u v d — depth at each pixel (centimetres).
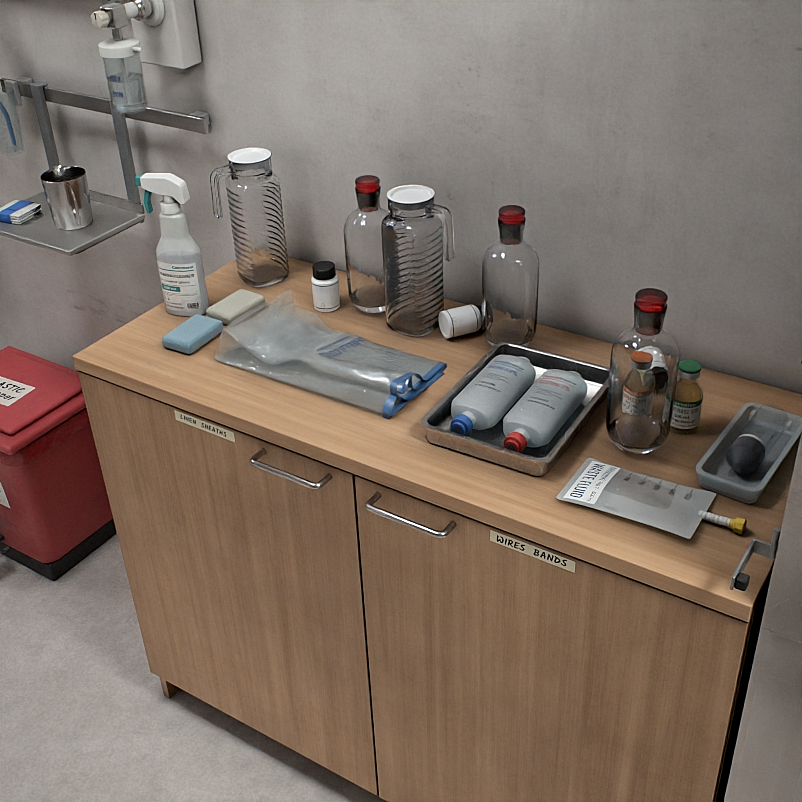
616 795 159.8
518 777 171.6
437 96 176.9
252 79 197.4
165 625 213.4
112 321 259.9
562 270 180.0
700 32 148.0
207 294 194.2
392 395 169.4
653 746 149.8
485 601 154.7
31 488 249.4
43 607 259.0
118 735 225.6
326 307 192.9
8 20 227.2
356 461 155.0
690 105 153.9
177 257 187.1
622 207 168.0
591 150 166.1
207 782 214.9
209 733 225.2
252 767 217.6
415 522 150.1
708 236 162.3
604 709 151.8
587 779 161.8
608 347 179.6
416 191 176.9
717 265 163.8
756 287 162.0
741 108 150.0
